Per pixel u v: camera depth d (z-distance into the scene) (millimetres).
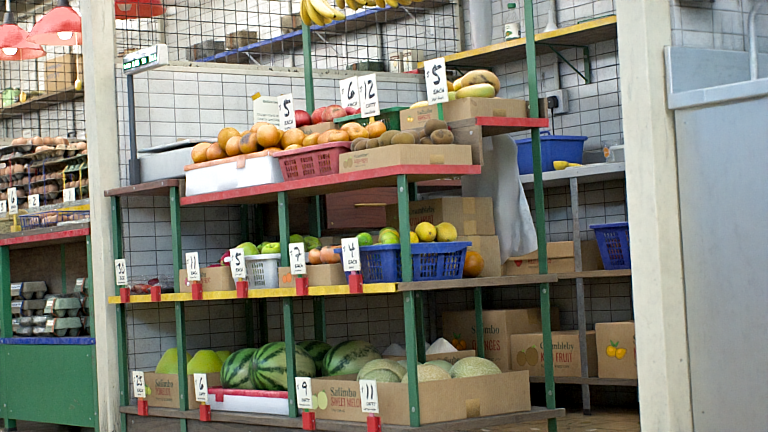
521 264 5417
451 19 6176
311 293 4033
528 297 5833
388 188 5241
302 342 4675
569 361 5226
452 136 3893
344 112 4640
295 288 4094
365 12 5823
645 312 3067
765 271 2896
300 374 4438
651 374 3057
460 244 3934
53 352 5377
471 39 6077
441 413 3870
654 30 3070
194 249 5231
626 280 5415
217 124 5321
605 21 5055
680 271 3071
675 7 3098
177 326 4673
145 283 5105
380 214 5212
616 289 5456
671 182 3072
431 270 3897
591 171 5088
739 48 3216
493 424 3911
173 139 5208
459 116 4029
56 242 5732
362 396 3864
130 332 5059
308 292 4044
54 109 9238
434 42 6267
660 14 3084
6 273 5743
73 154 6135
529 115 4146
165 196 5174
